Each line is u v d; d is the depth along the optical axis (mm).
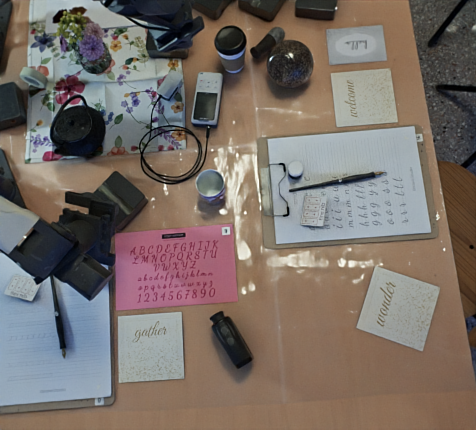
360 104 1128
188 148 1137
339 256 1052
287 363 1008
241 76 1170
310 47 1175
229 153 1126
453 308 1009
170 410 1003
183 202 1107
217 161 1124
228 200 1100
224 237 1079
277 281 1049
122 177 1094
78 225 898
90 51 1090
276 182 1095
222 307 1045
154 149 1140
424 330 1001
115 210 918
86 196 934
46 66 1215
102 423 1007
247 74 1170
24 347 1050
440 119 1907
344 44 1168
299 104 1142
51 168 1150
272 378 1003
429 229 1045
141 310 1056
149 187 1121
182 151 1136
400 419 967
